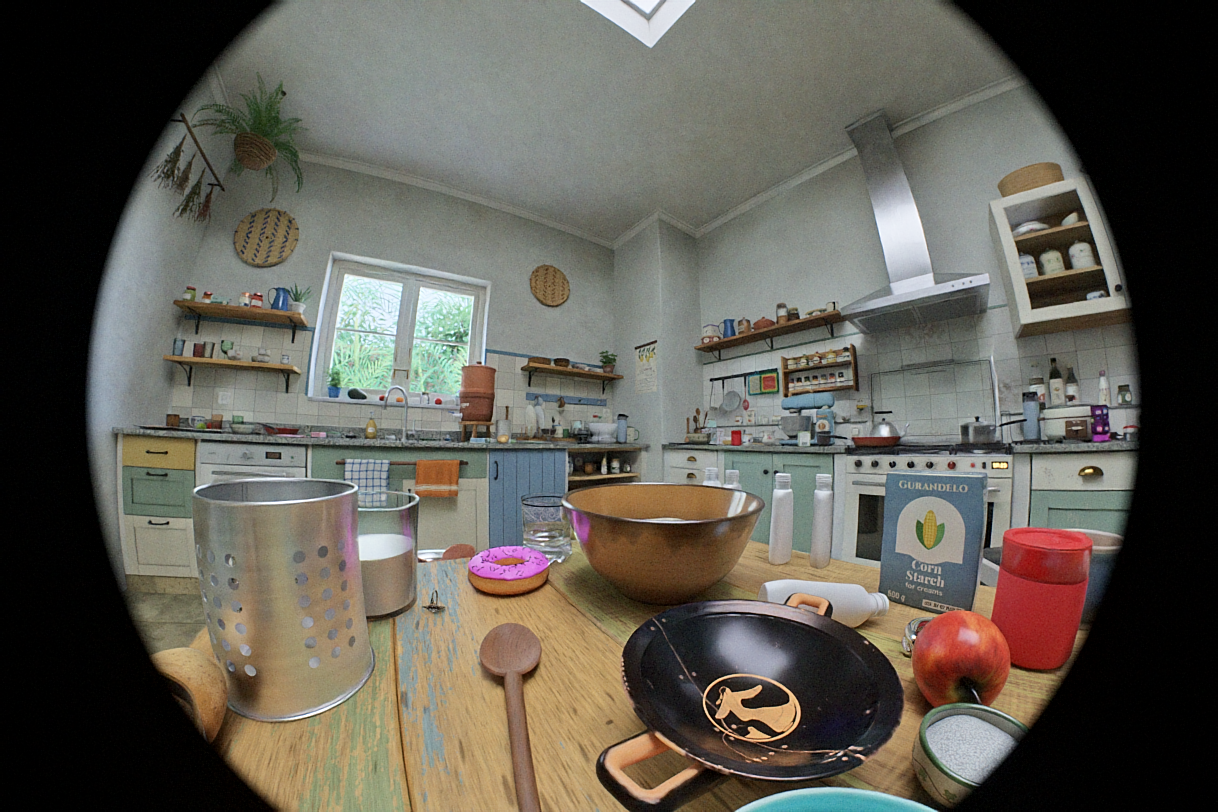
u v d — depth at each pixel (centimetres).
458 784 11.5
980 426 117.8
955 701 11.8
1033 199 89.1
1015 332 114.6
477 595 34.3
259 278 167.5
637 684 14.7
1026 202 92.2
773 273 252.4
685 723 13.4
